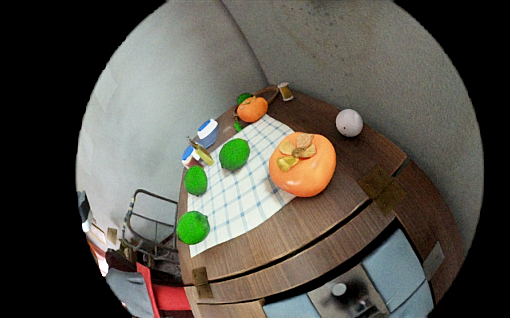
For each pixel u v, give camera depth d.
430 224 0.064
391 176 0.123
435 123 0.071
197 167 0.216
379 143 0.151
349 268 0.093
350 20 0.071
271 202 0.168
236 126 0.293
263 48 0.383
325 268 0.102
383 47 0.074
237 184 0.210
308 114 0.246
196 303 0.104
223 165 0.200
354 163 0.153
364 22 0.057
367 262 0.083
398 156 0.128
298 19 0.140
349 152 0.164
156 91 0.375
